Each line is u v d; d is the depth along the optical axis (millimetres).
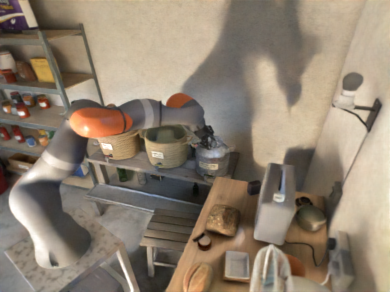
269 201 982
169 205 2056
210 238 1146
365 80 1053
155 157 1917
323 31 1453
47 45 1661
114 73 2081
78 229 1165
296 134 1889
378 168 766
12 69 2102
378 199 725
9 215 2387
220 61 1745
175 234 1650
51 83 1977
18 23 1777
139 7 1703
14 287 1812
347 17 1379
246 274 959
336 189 1073
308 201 1272
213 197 1363
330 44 1480
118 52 1955
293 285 667
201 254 1080
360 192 869
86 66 2129
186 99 1089
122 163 2063
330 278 974
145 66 1952
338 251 867
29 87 1930
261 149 2065
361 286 731
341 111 1355
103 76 2135
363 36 1209
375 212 727
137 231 2192
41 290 1033
